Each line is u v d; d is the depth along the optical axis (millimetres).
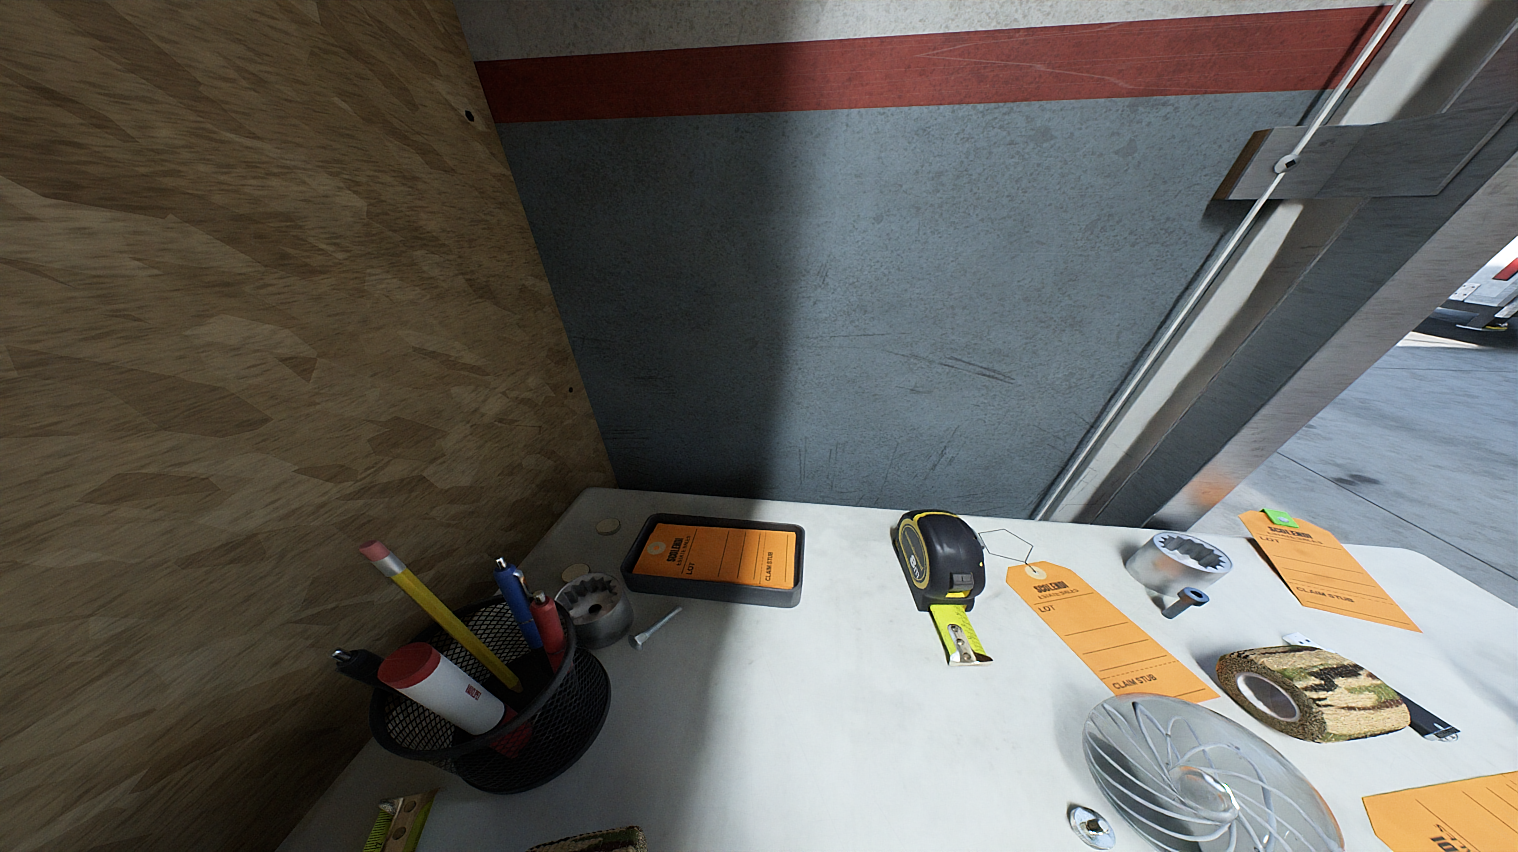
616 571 341
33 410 142
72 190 145
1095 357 388
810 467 532
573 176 345
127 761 169
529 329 386
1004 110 283
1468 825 196
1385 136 247
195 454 180
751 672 265
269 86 194
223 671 195
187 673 184
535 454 411
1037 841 193
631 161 332
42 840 150
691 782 215
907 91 283
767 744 229
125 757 168
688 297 402
